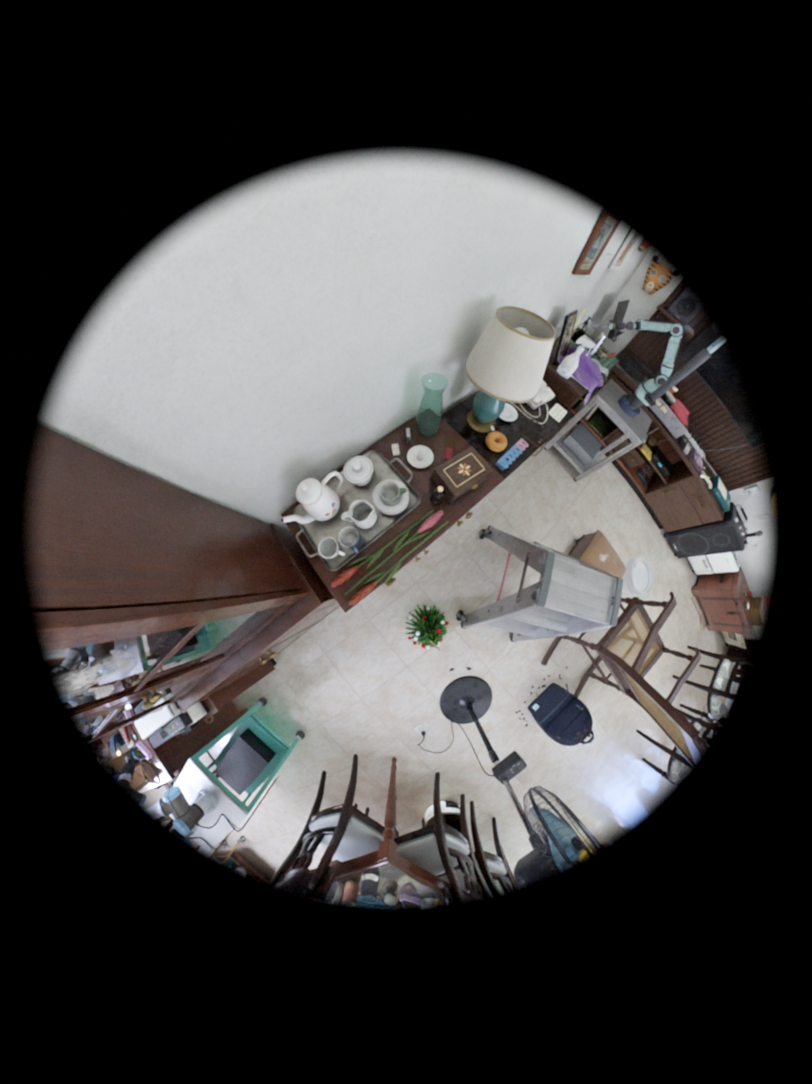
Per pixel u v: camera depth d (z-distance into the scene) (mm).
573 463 1421
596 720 1050
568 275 450
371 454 702
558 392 882
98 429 149
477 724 910
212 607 255
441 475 601
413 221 188
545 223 236
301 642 1303
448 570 1393
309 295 234
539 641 1251
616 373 1029
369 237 191
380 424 680
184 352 183
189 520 309
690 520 1032
